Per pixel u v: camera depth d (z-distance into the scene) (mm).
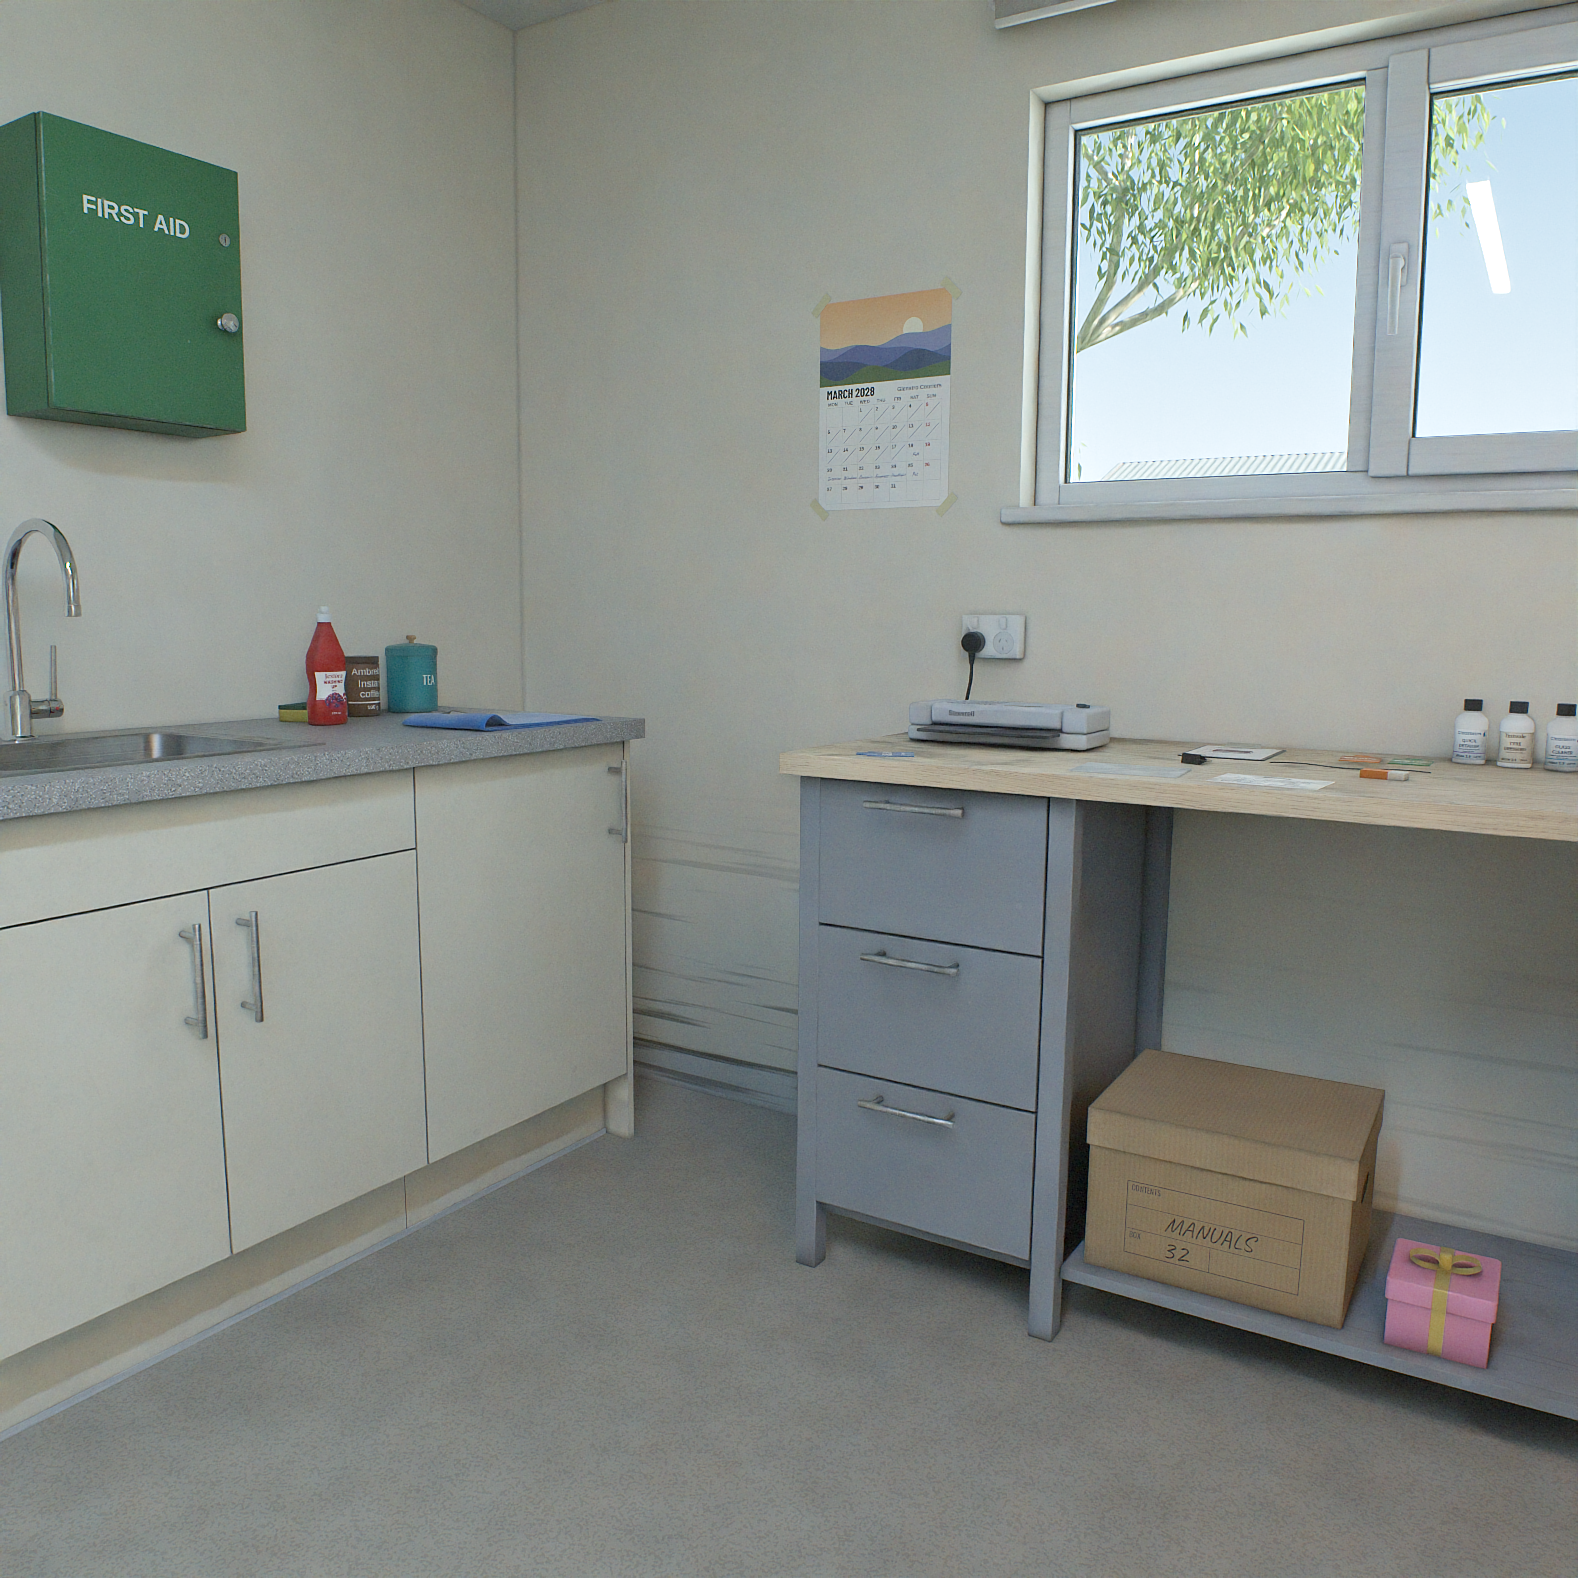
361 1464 1669
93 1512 1561
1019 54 2337
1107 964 2178
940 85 2426
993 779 1879
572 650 3084
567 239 2951
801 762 2054
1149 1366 1908
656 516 2904
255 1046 1925
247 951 1901
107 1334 1819
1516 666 2024
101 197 2035
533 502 3097
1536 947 2053
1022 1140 1960
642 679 2979
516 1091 2428
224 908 1862
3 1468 1637
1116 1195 1943
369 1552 1508
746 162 2673
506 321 3030
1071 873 1868
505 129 2972
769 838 2839
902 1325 2022
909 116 2467
